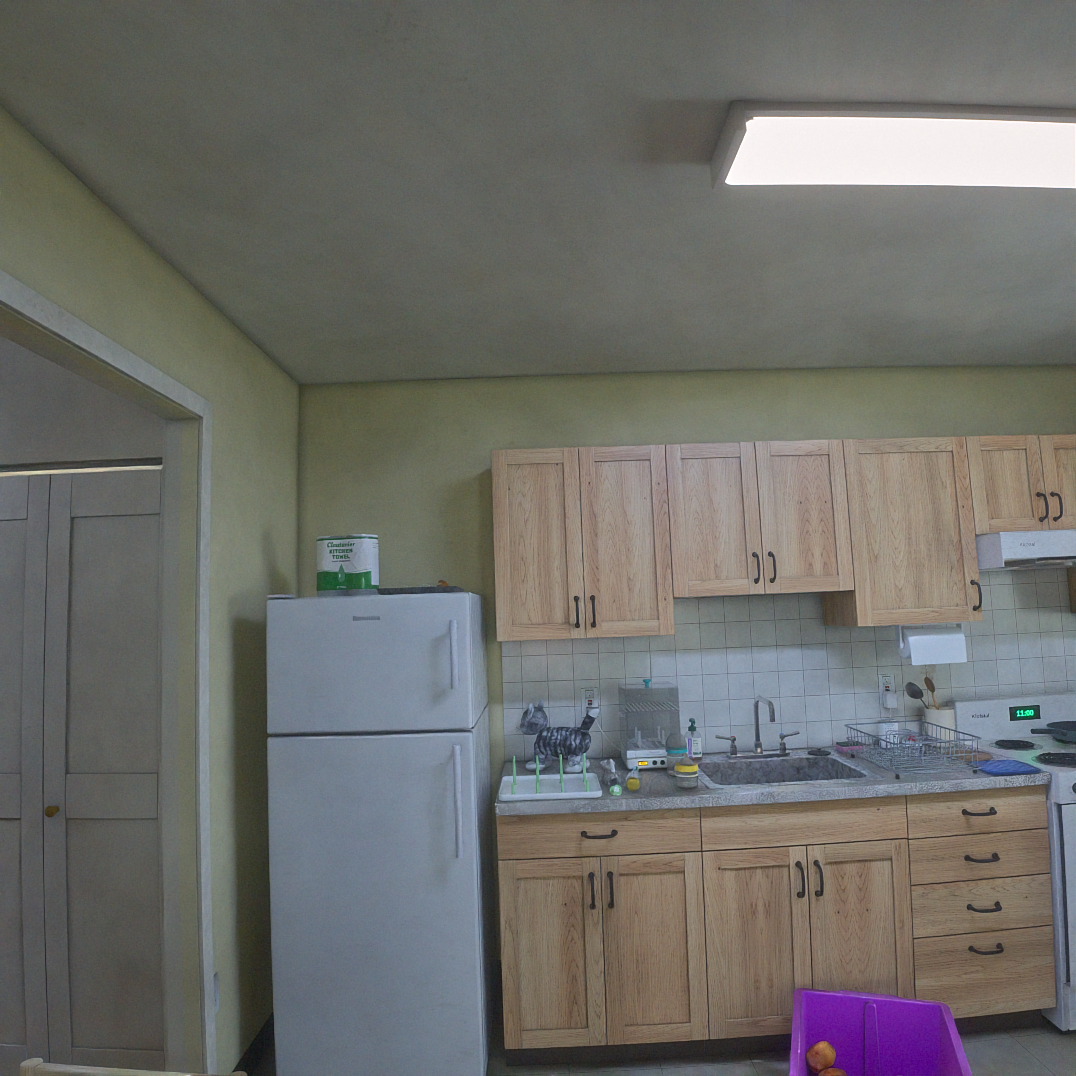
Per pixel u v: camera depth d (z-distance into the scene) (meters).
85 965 2.052
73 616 2.167
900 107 1.382
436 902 2.129
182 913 1.942
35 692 2.134
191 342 2.061
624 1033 2.180
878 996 2.070
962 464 2.672
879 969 2.211
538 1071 2.209
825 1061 2.032
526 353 2.767
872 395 3.042
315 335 2.498
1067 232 1.899
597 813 2.255
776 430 3.022
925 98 1.369
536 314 2.400
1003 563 2.496
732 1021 2.185
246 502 2.438
